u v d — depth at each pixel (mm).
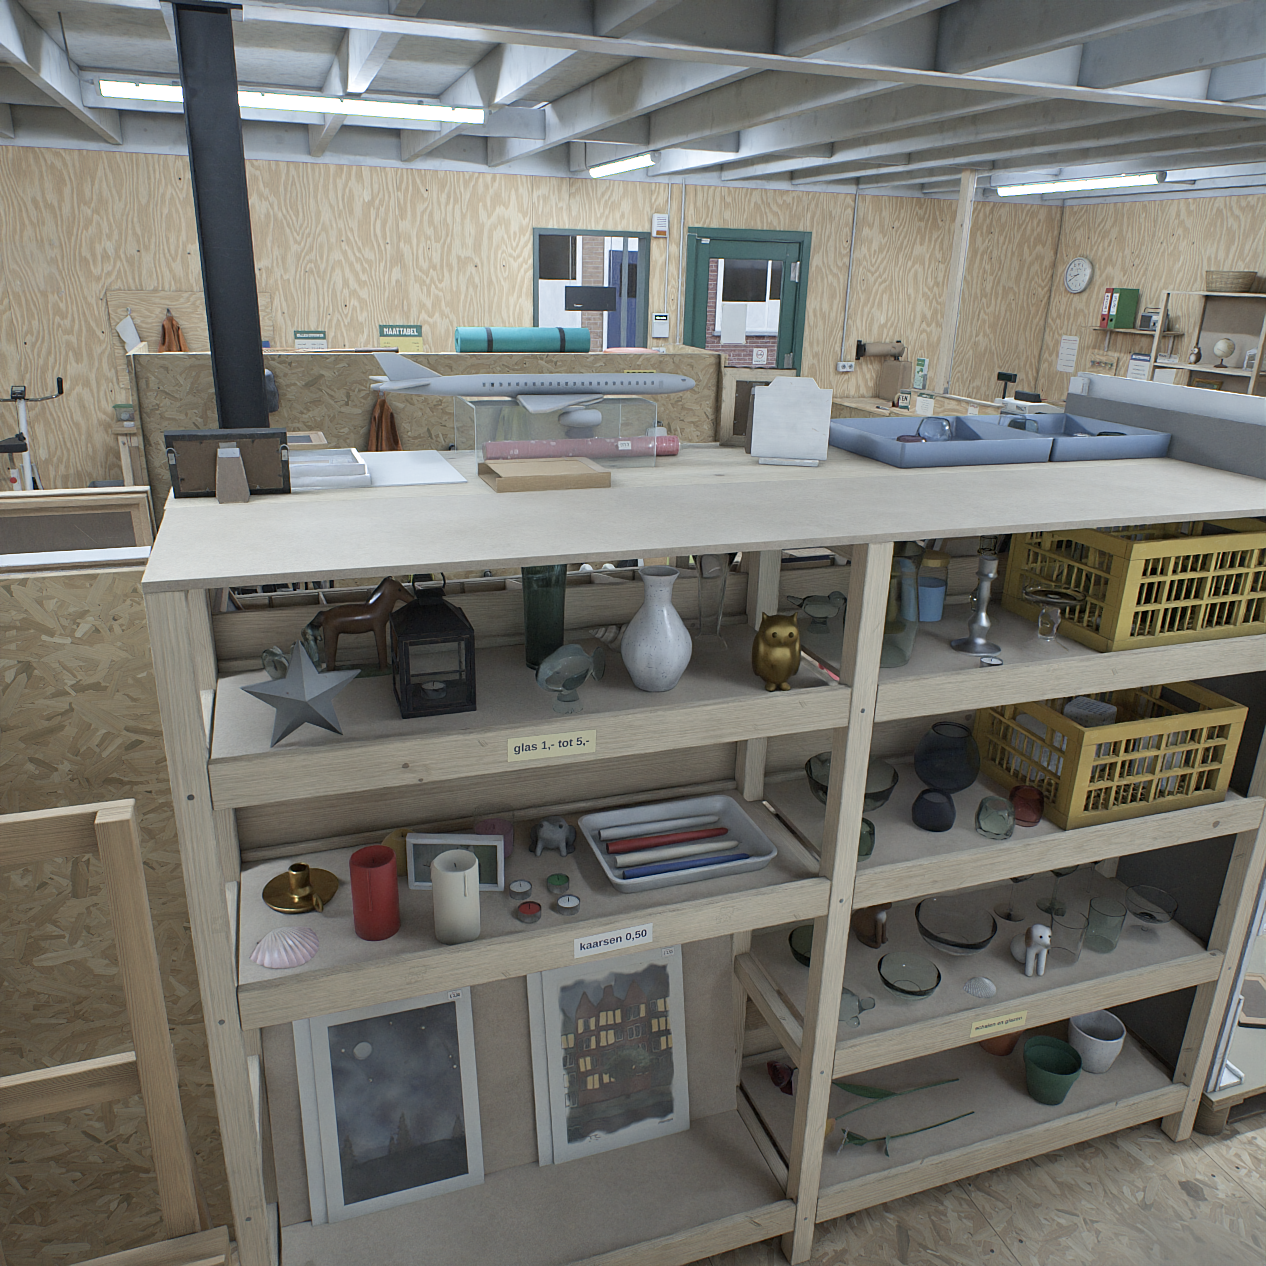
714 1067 2189
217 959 1394
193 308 6777
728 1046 2195
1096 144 5006
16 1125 1806
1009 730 2081
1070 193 8293
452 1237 1911
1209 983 2212
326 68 4716
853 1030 1947
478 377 1906
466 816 1906
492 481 1794
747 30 3143
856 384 8612
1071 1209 2169
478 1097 2019
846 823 1691
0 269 6365
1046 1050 2315
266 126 6579
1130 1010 2513
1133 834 1941
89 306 6587
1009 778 2082
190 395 3935
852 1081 2307
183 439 1550
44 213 6345
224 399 2999
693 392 4613
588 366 4414
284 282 6917
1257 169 6111
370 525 1485
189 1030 1857
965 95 4119
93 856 1693
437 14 2853
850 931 2239
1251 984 2671
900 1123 2197
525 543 1413
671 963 2111
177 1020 1843
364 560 1312
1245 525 1977
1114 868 2492
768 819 1983
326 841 1806
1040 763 2007
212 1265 1393
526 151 6082
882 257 8309
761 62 3181
